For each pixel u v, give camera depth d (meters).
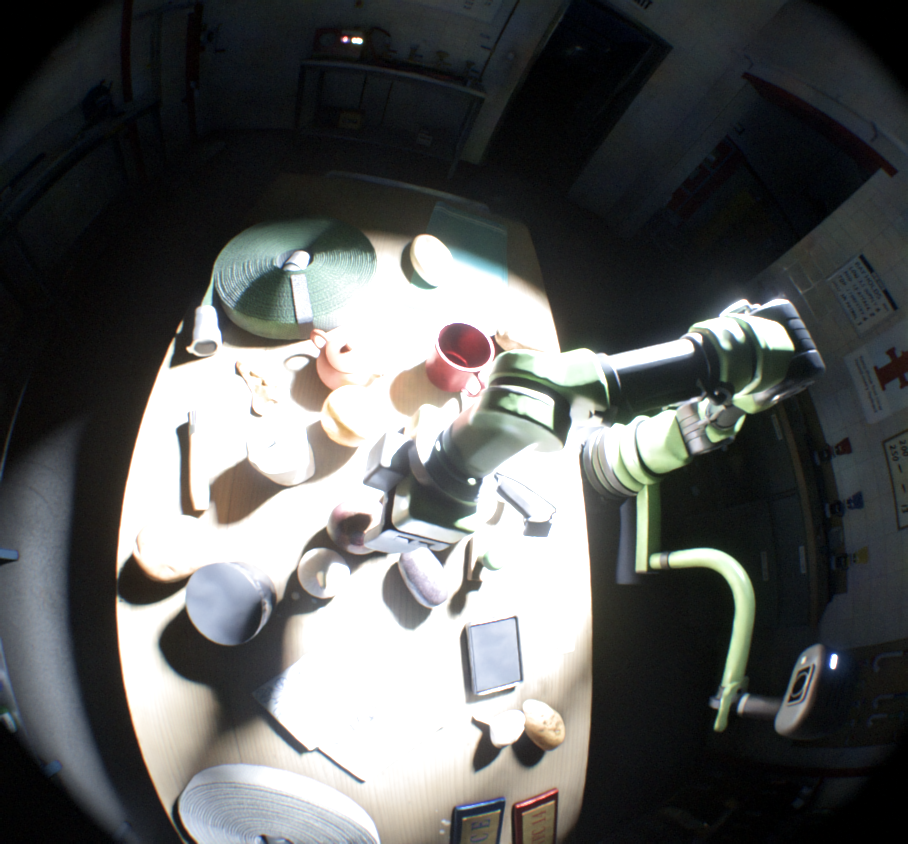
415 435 0.202
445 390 0.484
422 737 0.266
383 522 0.209
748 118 2.218
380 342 0.486
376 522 0.324
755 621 0.922
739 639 0.215
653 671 1.188
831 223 0.852
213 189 1.442
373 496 0.393
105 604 0.557
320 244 0.468
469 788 0.246
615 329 2.145
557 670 0.368
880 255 0.574
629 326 2.247
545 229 2.426
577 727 0.330
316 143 1.995
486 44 1.445
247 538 0.315
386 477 0.207
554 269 2.178
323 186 0.603
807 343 0.130
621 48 1.675
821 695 0.071
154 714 0.154
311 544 0.342
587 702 0.355
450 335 0.476
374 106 1.963
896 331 0.575
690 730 1.058
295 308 0.406
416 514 0.182
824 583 0.736
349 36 1.101
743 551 1.120
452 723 0.295
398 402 0.457
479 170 2.571
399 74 1.384
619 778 0.841
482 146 2.430
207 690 0.210
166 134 1.164
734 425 0.303
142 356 0.966
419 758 0.257
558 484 0.494
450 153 2.194
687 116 1.736
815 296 1.091
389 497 0.220
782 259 1.281
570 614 0.411
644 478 0.452
